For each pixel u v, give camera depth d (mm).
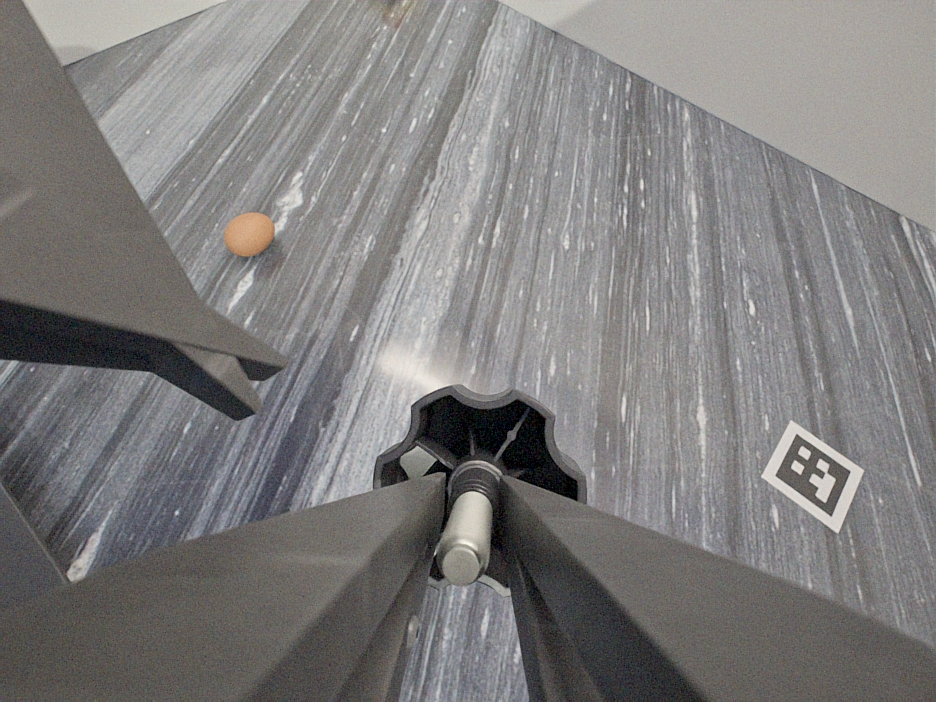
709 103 653
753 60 584
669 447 420
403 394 428
